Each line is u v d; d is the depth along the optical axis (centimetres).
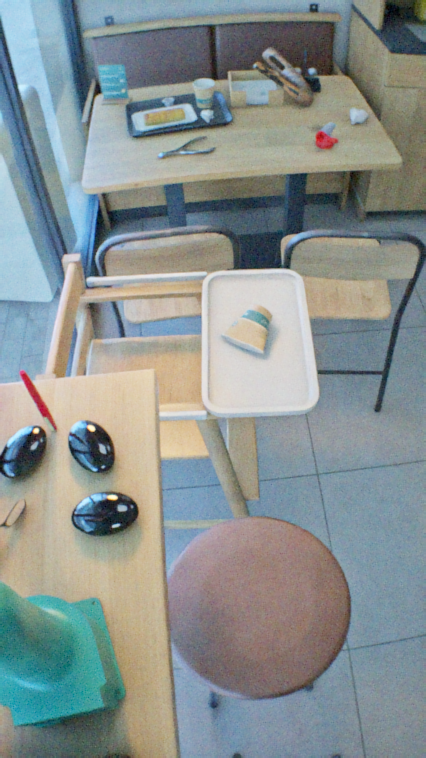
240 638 87.4
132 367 144.0
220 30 217.9
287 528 98.9
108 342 148.9
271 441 193.9
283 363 118.4
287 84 180.2
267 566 94.6
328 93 194.2
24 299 232.6
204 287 129.6
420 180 237.8
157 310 169.0
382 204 248.8
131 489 71.3
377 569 166.9
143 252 137.5
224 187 249.6
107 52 219.6
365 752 134.3
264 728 139.9
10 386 80.8
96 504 67.2
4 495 70.7
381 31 190.5
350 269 141.9
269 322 120.7
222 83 199.7
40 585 63.7
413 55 184.5
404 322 223.7
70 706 49.0
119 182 161.7
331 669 149.5
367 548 171.0
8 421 77.3
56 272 191.9
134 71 228.7
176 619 89.6
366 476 185.4
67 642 50.3
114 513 66.5
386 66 190.7
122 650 59.4
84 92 236.3
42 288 225.1
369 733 137.6
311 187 254.0
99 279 132.2
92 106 221.9
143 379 81.1
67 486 71.5
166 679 57.5
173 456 129.4
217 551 96.4
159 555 66.2
